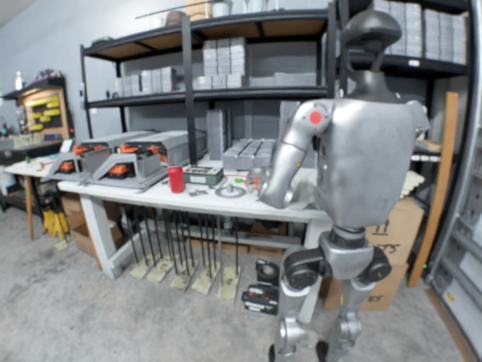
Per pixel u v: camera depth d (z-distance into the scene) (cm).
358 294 56.9
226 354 83.7
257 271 126.7
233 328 97.6
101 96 189.9
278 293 108.1
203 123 172.0
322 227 79.5
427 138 122.0
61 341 79.6
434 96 120.8
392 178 39.2
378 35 33.2
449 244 95.0
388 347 75.2
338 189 41.2
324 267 50.4
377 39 34.7
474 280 70.5
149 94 125.5
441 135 113.0
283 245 133.6
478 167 77.9
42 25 184.7
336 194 41.7
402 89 126.5
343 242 47.9
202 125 172.7
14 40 202.8
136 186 90.9
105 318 98.7
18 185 213.6
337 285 97.6
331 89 99.2
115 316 101.0
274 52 142.7
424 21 78.7
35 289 109.4
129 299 113.9
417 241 135.9
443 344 66.1
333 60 94.8
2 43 211.1
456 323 72.6
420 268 104.3
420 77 114.4
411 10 77.8
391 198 40.8
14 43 204.2
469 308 68.2
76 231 155.8
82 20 171.1
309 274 50.3
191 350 85.5
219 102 163.6
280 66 144.7
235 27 117.1
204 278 130.4
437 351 64.1
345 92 97.8
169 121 179.2
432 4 79.3
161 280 129.5
